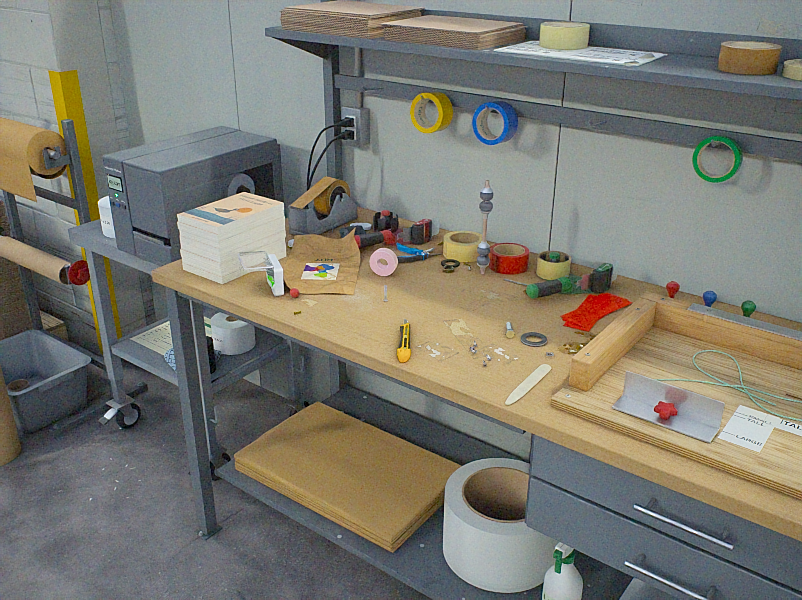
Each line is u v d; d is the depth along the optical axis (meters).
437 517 2.229
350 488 2.262
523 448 2.502
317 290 1.971
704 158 1.850
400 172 2.417
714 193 1.864
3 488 2.682
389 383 2.776
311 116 2.561
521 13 2.001
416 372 1.623
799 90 1.428
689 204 1.909
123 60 3.058
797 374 1.583
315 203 2.349
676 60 1.693
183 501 2.624
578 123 1.956
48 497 2.641
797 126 1.707
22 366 3.264
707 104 1.804
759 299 1.886
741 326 1.640
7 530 2.500
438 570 2.049
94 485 2.697
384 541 2.100
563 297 1.941
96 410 3.059
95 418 3.055
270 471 2.332
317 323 1.817
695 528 1.344
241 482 2.366
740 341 1.652
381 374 1.734
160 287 3.456
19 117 3.192
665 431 1.408
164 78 2.945
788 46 1.635
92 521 2.537
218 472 2.415
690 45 1.751
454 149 2.268
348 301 1.920
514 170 2.171
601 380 1.562
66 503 2.615
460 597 1.968
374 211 2.500
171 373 2.643
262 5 2.523
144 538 2.468
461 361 1.663
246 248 2.041
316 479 2.300
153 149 2.367
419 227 2.221
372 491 2.247
